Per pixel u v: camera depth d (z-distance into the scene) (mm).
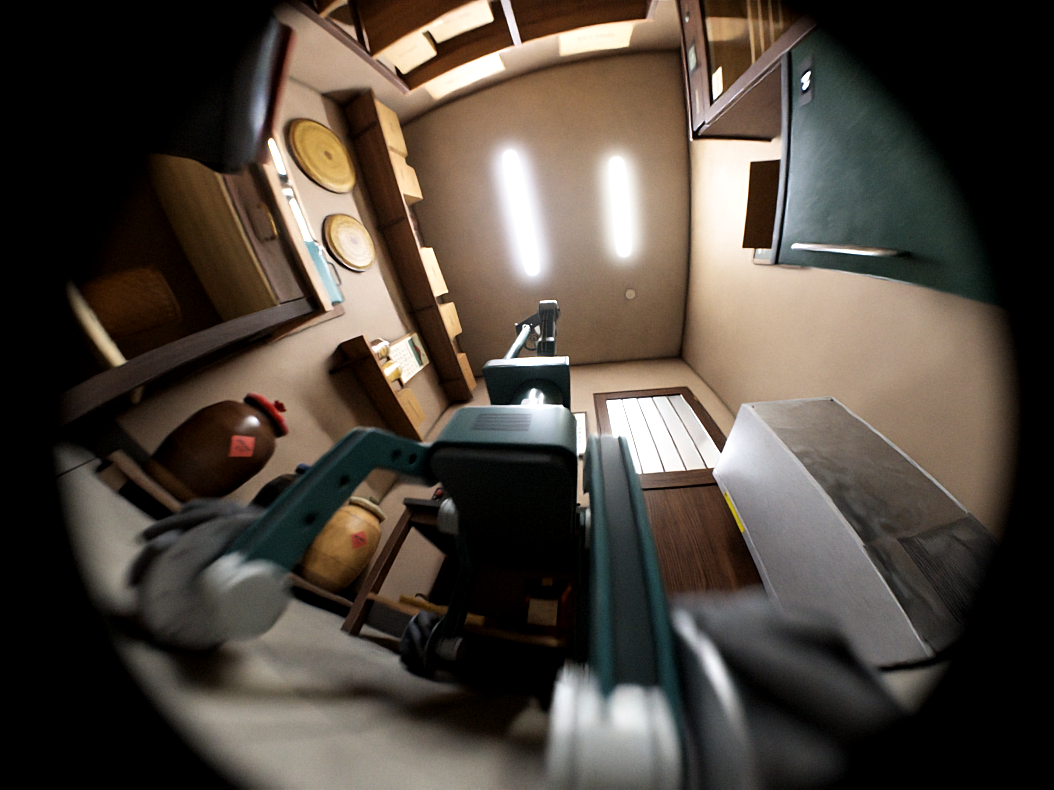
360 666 263
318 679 157
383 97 1003
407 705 187
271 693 93
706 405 1716
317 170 897
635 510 148
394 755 90
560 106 1267
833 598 318
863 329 533
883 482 355
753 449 706
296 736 67
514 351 980
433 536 947
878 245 201
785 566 497
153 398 402
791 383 960
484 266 2223
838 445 494
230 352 634
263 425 631
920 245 137
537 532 453
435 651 387
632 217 1765
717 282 1517
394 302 1756
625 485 170
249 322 471
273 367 874
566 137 1425
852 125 150
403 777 71
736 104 447
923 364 339
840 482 410
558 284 2254
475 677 465
